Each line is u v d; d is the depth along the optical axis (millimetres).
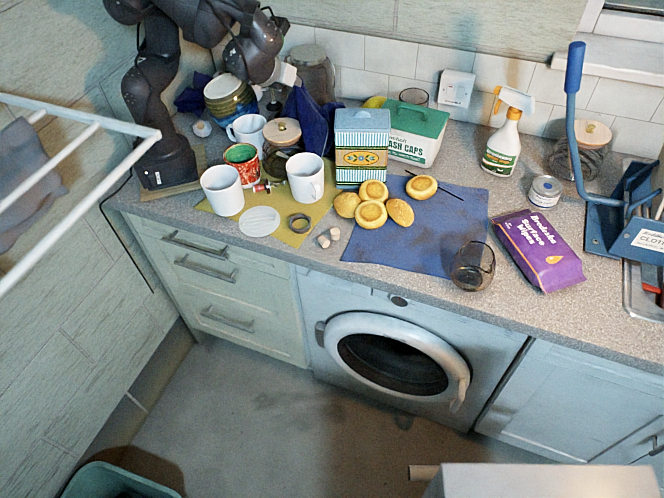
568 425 1235
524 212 1043
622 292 926
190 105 1354
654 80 1015
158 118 1040
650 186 1015
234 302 1439
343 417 1680
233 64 850
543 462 1560
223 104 1217
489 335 1093
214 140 1288
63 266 1142
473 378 1284
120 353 1446
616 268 965
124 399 1532
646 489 542
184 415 1703
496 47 1129
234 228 1072
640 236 913
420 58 1214
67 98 1024
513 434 1411
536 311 906
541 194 1047
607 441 1221
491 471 560
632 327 876
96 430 1436
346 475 1555
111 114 1158
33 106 727
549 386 1122
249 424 1674
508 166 1120
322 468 1571
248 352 1858
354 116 1017
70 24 982
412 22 1158
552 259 921
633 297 916
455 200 1107
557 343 898
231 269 1276
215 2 791
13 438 1137
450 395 1312
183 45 1336
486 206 1090
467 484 552
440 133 1119
